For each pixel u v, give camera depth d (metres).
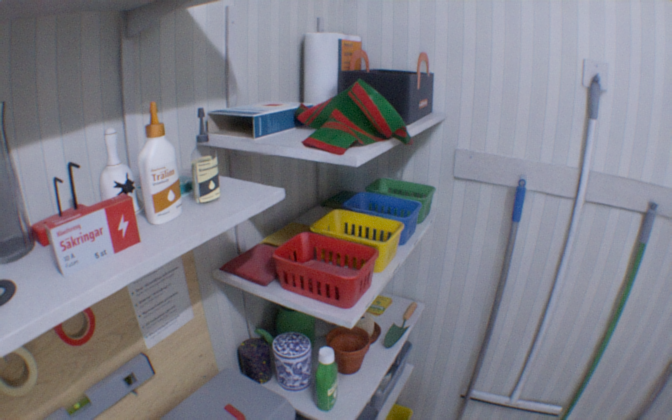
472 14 1.014
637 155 0.886
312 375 1.031
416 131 0.879
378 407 1.208
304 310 0.765
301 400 0.936
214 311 0.920
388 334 1.192
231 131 0.790
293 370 0.934
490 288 1.246
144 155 0.459
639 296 0.974
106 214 0.392
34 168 0.460
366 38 1.194
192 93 0.748
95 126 0.557
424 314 1.402
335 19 1.200
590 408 1.152
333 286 0.738
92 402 0.525
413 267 1.366
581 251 1.054
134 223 0.430
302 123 0.842
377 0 1.134
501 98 1.055
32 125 0.443
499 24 0.986
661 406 0.972
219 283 0.925
